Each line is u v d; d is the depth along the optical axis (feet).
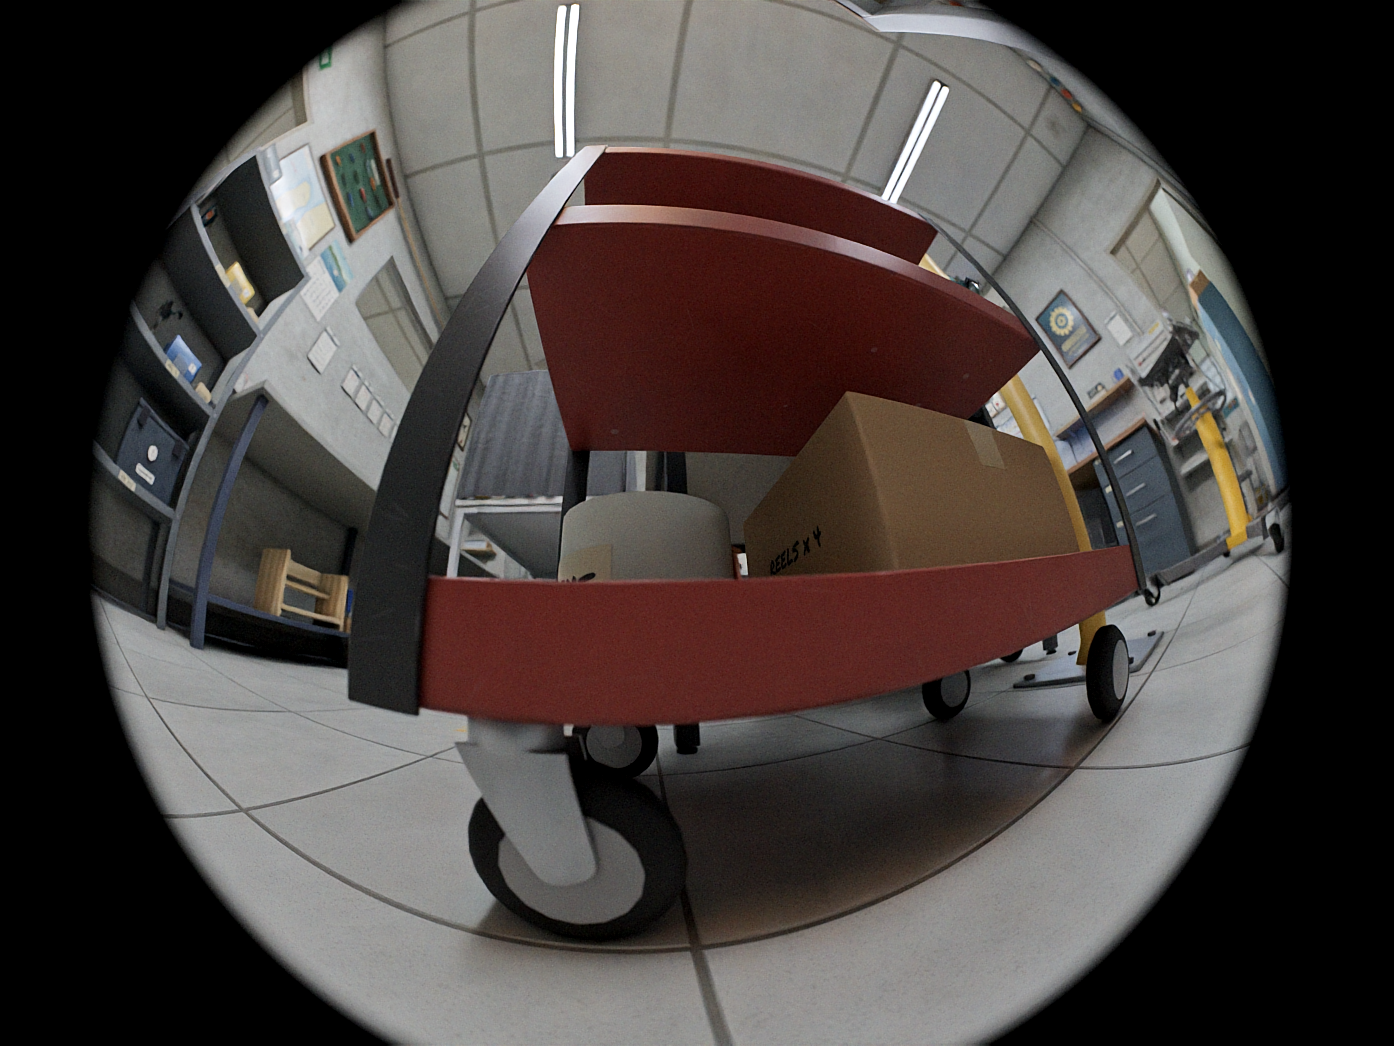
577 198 5.665
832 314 1.015
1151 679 0.501
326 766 0.604
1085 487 4.662
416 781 0.780
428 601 0.354
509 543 5.981
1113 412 3.970
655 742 1.170
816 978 0.179
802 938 0.274
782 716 2.262
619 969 0.223
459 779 0.903
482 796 0.334
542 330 1.031
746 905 0.386
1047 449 1.514
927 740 1.115
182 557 1.206
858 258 0.811
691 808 0.863
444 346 0.481
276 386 2.764
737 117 4.009
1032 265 5.023
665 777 1.162
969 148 3.291
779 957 0.239
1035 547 0.704
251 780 0.265
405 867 0.334
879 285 0.881
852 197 1.283
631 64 2.722
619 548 0.794
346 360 4.340
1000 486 0.751
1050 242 4.085
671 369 1.265
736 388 1.378
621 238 0.760
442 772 0.927
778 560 1.145
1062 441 5.630
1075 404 0.805
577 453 1.747
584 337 1.085
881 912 0.286
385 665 0.305
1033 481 0.806
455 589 0.365
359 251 3.622
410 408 0.430
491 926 0.263
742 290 0.944
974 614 0.437
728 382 1.344
